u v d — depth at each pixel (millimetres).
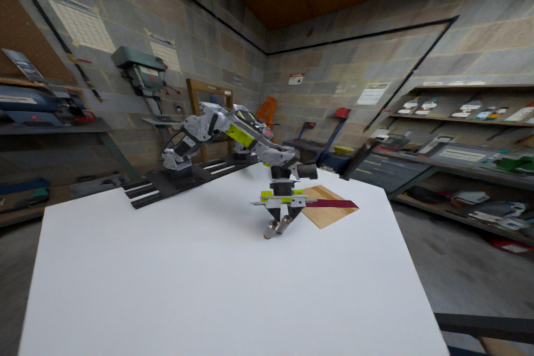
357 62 1417
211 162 737
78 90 882
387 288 272
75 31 813
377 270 304
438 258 974
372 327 217
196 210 416
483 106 1086
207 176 574
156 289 231
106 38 905
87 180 1113
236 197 501
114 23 897
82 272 242
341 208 503
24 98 625
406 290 272
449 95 1161
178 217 383
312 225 411
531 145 1026
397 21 1149
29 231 834
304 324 211
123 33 945
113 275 243
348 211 491
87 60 898
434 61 1129
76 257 263
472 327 500
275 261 298
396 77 1299
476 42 984
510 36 905
